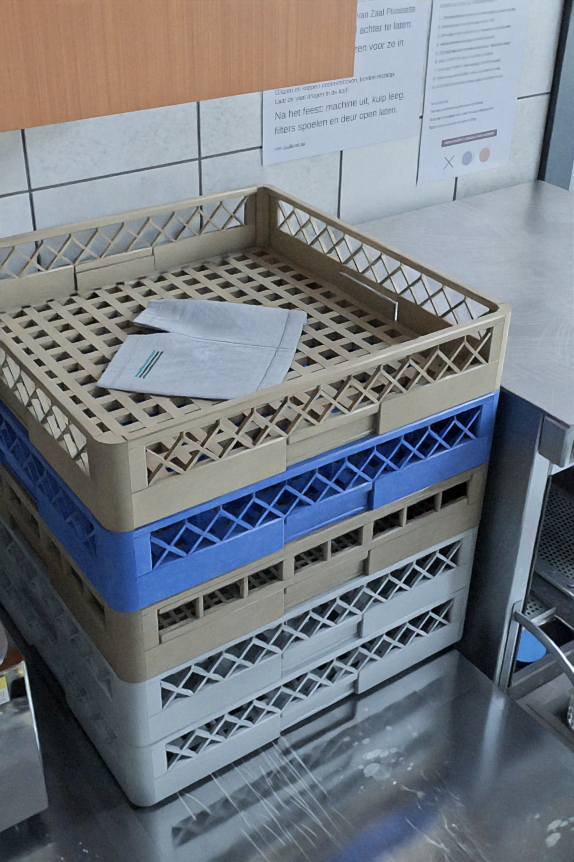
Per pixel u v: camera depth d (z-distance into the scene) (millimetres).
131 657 998
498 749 1203
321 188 1548
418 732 1223
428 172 1660
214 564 1000
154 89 953
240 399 928
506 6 1593
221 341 1211
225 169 1433
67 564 1073
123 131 1316
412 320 1246
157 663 1018
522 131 1745
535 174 1815
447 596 1280
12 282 1278
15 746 1018
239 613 1057
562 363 1217
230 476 957
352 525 1100
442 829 1109
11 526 1221
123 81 932
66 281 1322
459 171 1700
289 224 1418
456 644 1405
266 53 1005
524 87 1699
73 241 1347
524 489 1191
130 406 1089
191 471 926
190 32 948
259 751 1195
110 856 1075
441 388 1081
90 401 1096
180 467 1010
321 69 1051
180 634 1018
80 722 1213
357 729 1225
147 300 1314
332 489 1131
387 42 1492
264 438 1040
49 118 907
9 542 1256
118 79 928
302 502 1104
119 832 1099
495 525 1256
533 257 1494
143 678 1017
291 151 1483
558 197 1717
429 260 1478
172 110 1343
